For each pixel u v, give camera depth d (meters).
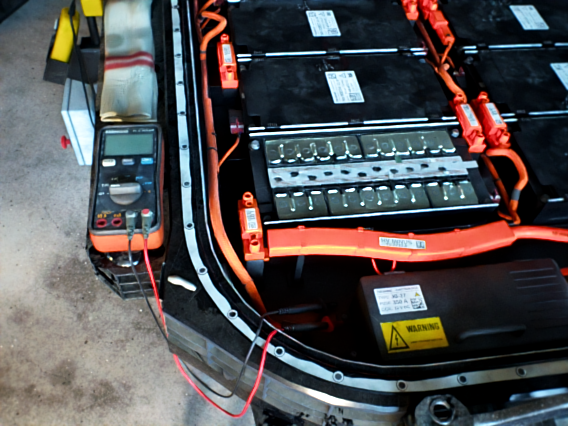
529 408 0.573
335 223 0.773
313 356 0.634
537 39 1.052
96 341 1.541
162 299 0.673
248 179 0.908
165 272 0.693
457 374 0.630
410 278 0.736
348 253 0.737
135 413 1.431
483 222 0.831
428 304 0.714
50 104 2.094
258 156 0.839
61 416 1.414
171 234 0.727
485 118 0.905
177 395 1.467
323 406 0.649
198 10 1.114
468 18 1.079
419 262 0.859
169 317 0.668
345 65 0.964
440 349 0.678
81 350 1.523
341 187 0.807
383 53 1.005
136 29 1.012
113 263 0.722
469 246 0.740
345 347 0.765
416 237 0.742
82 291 1.631
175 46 0.955
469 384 0.624
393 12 1.074
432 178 0.835
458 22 1.068
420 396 0.617
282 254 0.730
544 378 0.640
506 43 1.037
